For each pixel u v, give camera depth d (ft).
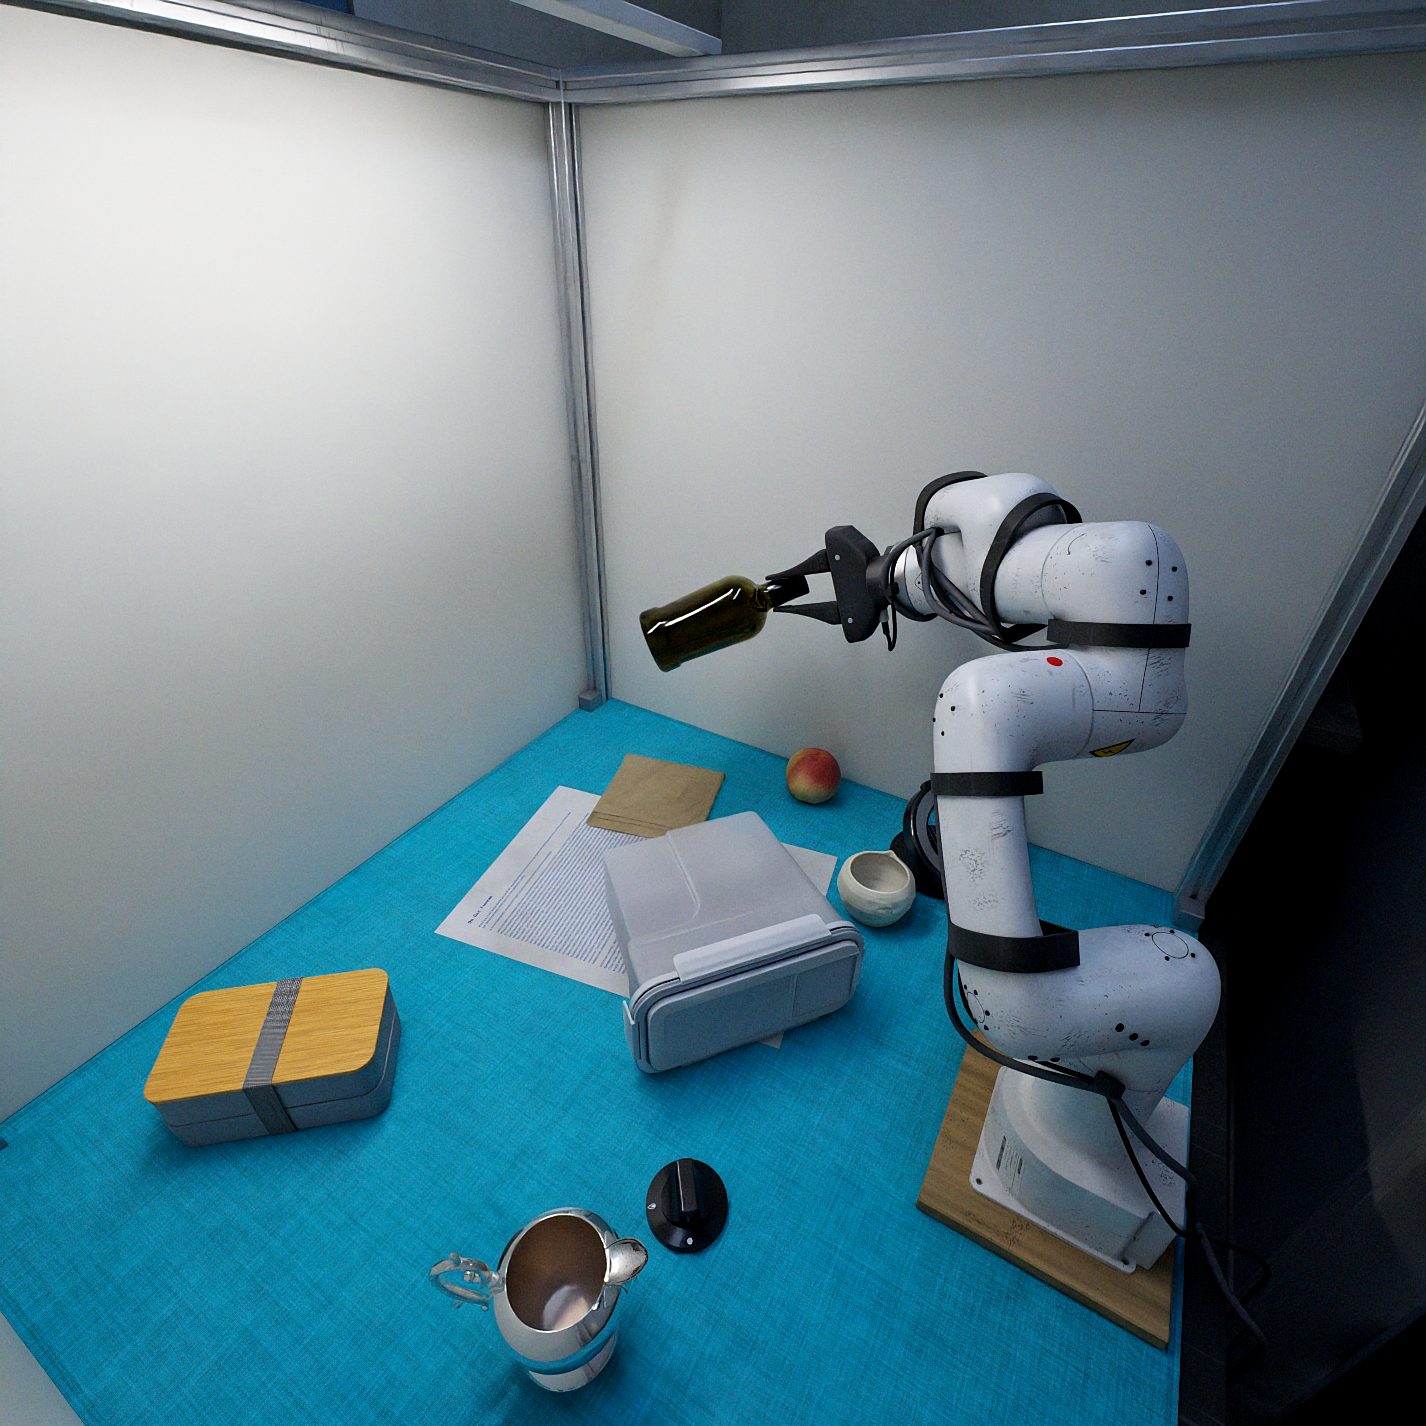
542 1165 2.176
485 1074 2.406
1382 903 3.813
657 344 3.175
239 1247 1.988
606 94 2.717
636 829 3.385
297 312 2.303
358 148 2.317
